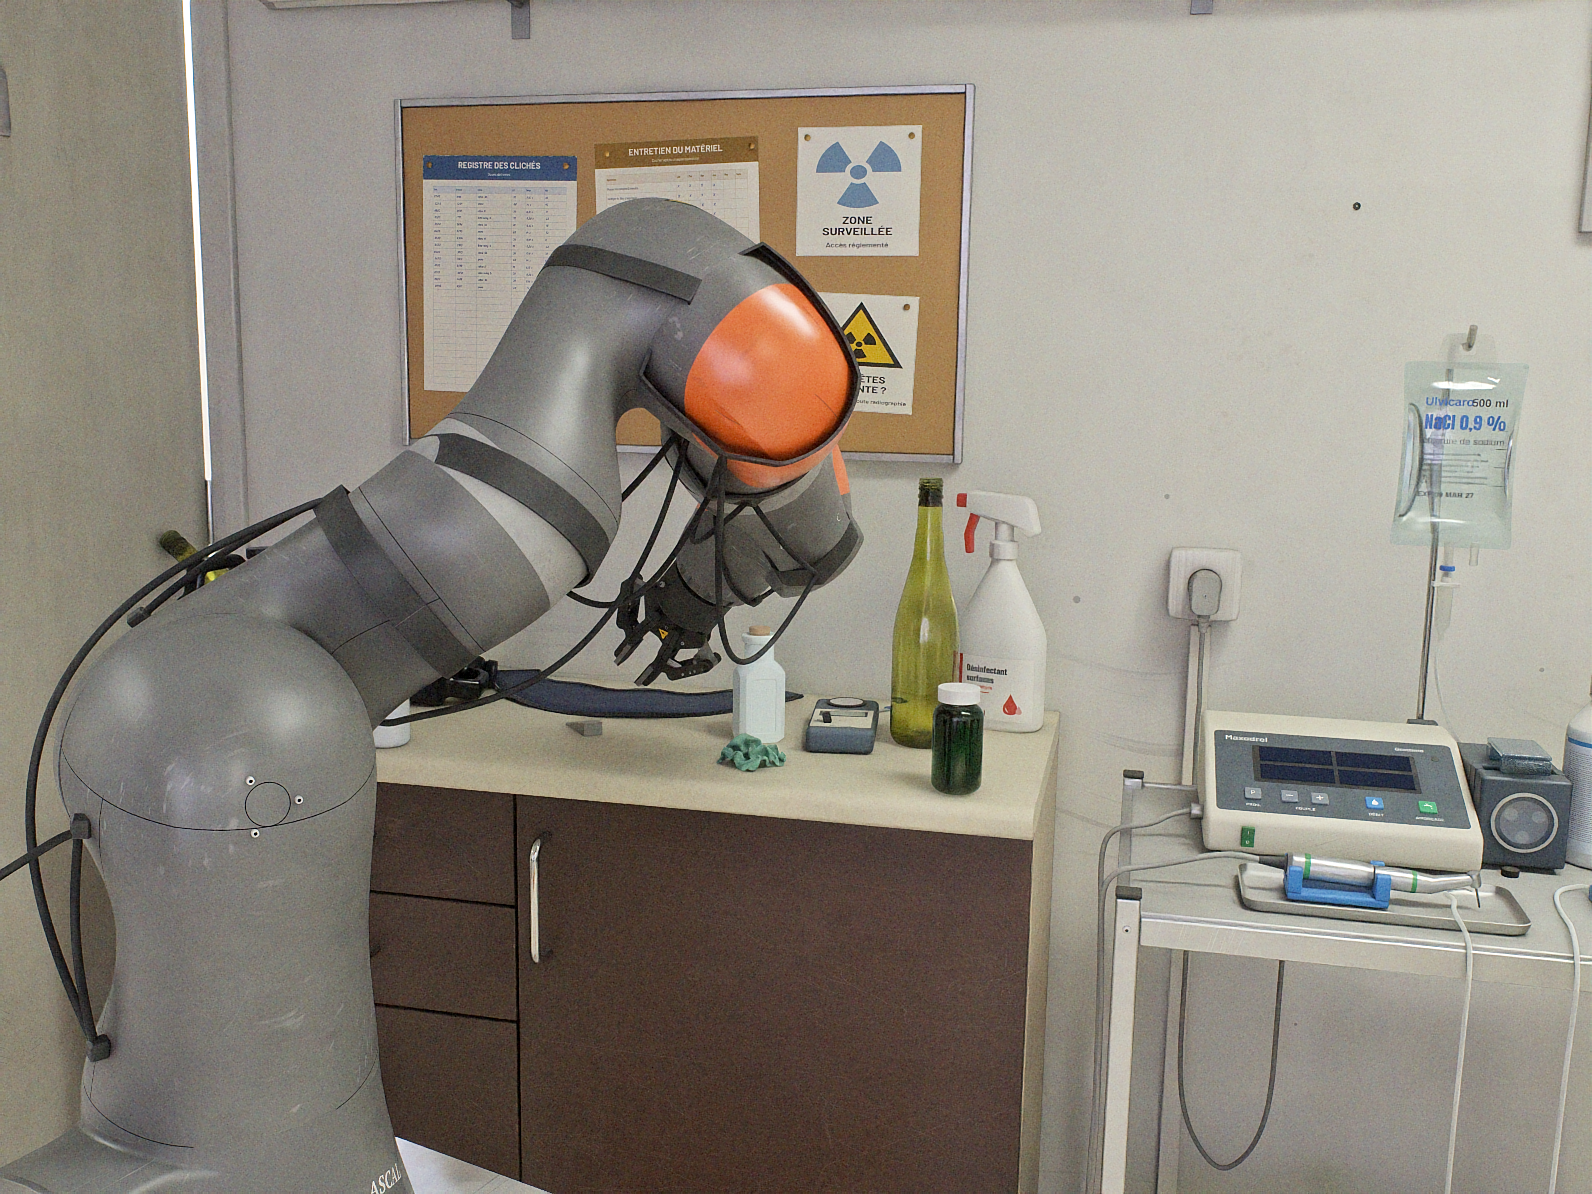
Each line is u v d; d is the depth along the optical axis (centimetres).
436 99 183.3
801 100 173.2
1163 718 175.4
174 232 191.0
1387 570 166.9
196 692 77.8
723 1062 151.2
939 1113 146.5
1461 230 159.9
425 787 154.5
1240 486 169.3
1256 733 150.9
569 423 90.9
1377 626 168.1
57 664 173.1
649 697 178.5
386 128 187.2
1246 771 145.4
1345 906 127.6
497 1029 156.9
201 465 199.2
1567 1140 171.8
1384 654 168.4
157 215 187.4
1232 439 168.7
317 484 197.0
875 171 172.4
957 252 171.6
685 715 171.5
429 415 190.4
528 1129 157.9
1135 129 166.2
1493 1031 171.9
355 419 194.3
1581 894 132.2
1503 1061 172.1
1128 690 175.8
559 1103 156.5
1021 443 174.4
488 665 183.7
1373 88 159.8
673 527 186.2
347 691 84.0
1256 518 169.4
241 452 197.7
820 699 170.1
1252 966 177.3
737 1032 150.4
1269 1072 178.8
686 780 146.2
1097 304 170.0
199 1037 79.5
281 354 195.4
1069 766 178.9
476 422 89.6
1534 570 163.3
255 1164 82.3
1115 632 175.2
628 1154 155.5
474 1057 158.1
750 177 175.9
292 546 89.2
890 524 179.6
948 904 143.0
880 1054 147.0
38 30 165.1
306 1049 82.9
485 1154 159.6
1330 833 137.6
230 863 76.6
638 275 94.6
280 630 84.6
